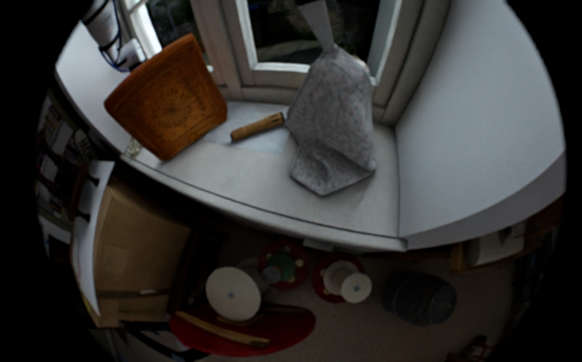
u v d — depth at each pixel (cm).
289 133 39.1
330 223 28.9
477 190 10.5
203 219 114.4
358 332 71.5
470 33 7.3
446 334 48.3
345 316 79.5
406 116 33.1
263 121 37.4
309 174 32.4
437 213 17.4
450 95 16.1
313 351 65.4
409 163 29.4
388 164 34.6
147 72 17.7
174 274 56.9
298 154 35.6
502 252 15.5
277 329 44.7
